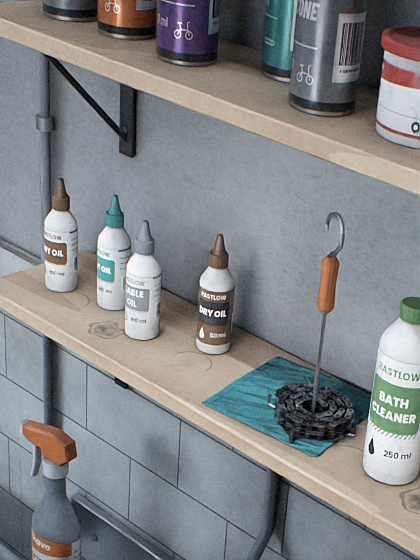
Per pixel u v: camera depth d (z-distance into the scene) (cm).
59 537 154.9
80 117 143.8
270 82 108.7
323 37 97.0
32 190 155.5
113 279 133.0
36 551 158.2
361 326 122.4
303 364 128.4
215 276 124.1
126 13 116.1
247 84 107.1
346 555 134.6
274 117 98.3
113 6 115.9
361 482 108.4
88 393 160.7
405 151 93.6
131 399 154.2
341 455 112.2
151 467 155.8
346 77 99.1
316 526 136.6
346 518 132.6
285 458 110.6
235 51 118.3
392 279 117.5
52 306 134.4
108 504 165.9
